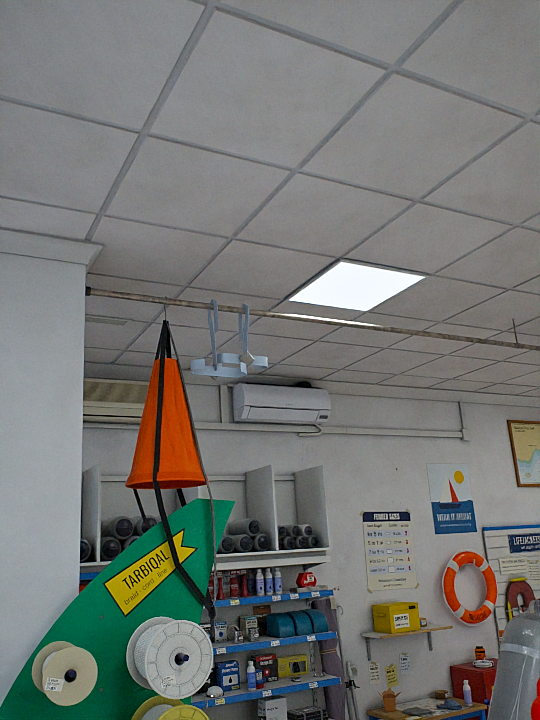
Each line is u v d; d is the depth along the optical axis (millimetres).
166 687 2153
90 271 3154
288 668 4619
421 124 2200
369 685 5011
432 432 5967
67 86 1922
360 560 5277
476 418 6318
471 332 4459
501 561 5923
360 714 4911
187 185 2476
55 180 2388
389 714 4775
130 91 1959
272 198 2610
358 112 2119
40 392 2643
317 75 1941
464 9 1734
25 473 2533
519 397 6568
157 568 2610
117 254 2997
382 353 4822
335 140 2258
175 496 4692
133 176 2396
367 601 5204
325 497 4764
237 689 4291
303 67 1905
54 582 2475
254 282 3406
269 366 4973
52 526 2526
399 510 5593
